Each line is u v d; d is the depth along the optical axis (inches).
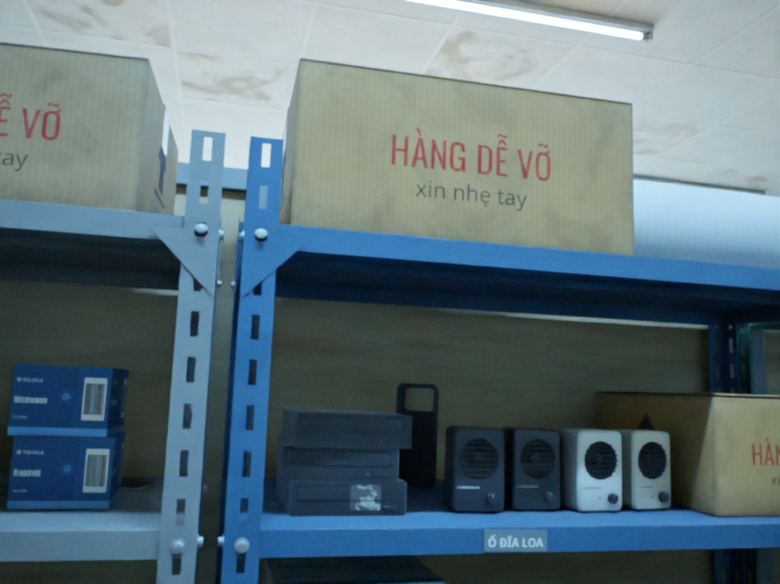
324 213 33.64
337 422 34.39
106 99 32.65
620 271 35.86
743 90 141.76
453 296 51.85
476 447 36.40
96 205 31.94
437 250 33.66
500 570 51.06
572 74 137.67
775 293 46.39
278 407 48.81
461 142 35.69
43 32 128.40
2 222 29.25
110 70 32.85
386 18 119.49
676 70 134.31
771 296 47.28
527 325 54.01
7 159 31.49
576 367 54.54
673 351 56.75
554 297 52.02
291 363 49.40
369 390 50.47
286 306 49.83
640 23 117.45
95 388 33.89
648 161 186.20
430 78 35.76
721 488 37.77
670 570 54.25
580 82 141.04
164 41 130.29
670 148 175.82
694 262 36.98
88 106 32.45
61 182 31.78
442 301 51.60
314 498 33.74
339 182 34.01
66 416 33.47
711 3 111.22
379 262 40.42
